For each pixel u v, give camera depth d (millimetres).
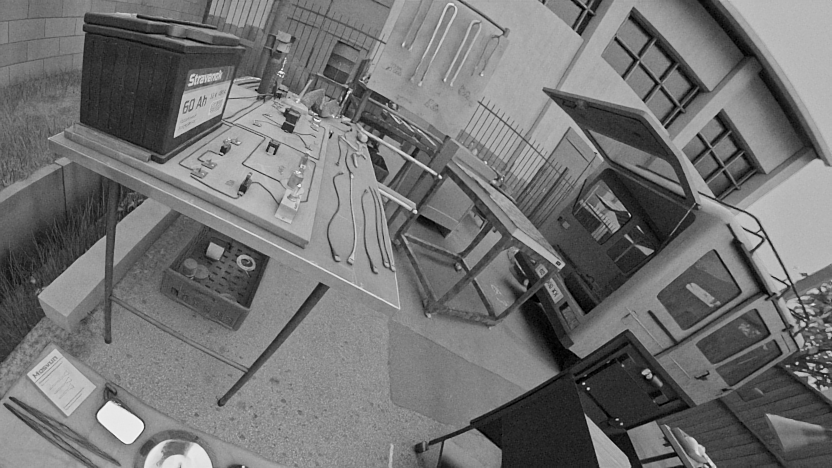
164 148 385
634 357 275
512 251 2892
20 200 1145
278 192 430
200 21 4238
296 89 4869
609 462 231
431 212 2338
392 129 1482
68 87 2211
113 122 388
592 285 1570
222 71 428
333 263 366
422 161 2375
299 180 437
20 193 1128
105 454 667
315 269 357
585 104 883
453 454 722
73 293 905
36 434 644
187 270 1048
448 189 2162
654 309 711
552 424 379
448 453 725
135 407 805
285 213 380
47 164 1313
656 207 961
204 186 385
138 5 2779
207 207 378
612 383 313
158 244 1347
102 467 643
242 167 458
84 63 344
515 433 484
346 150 782
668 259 599
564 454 295
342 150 767
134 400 821
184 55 299
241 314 1027
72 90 2162
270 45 1180
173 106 344
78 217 1664
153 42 294
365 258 397
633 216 1210
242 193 392
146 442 724
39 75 2191
